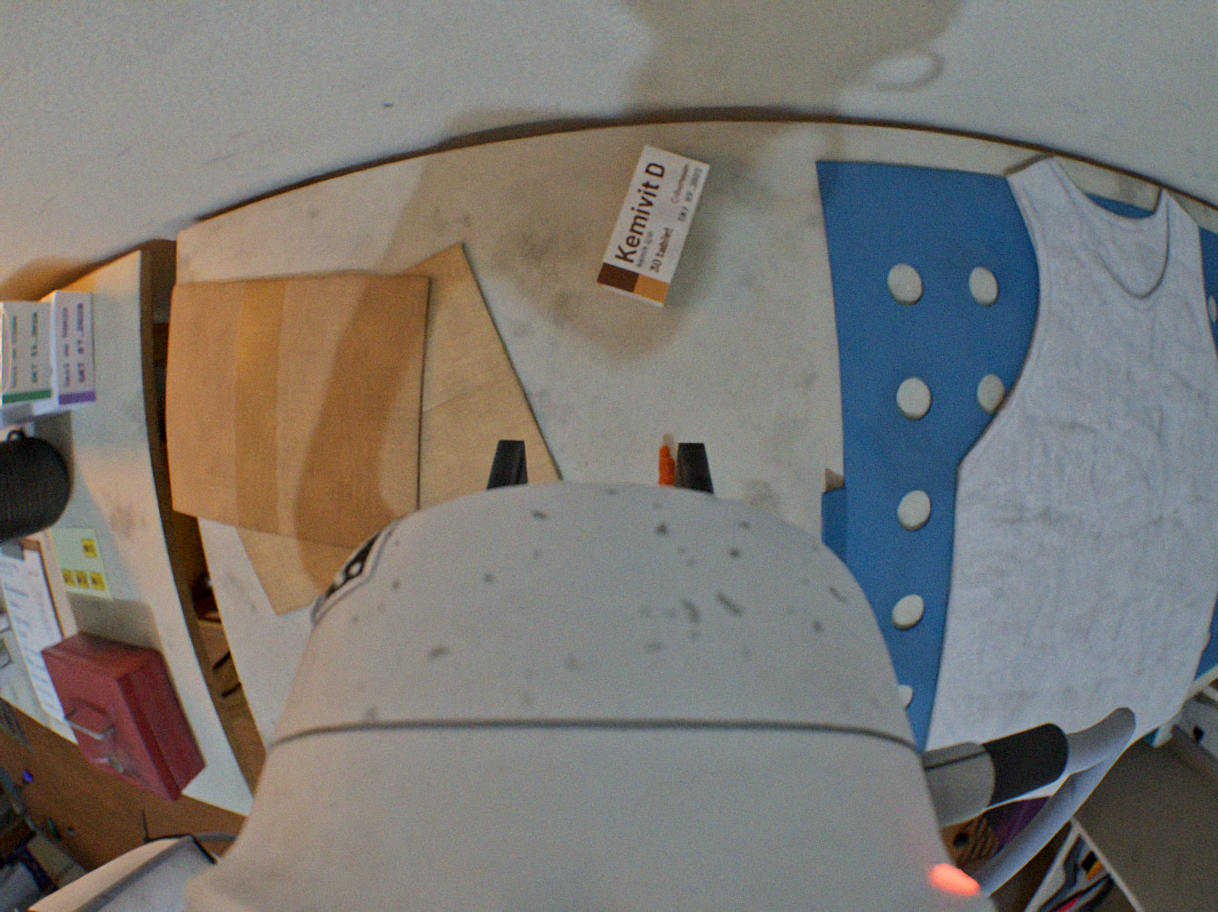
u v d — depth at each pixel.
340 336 0.420
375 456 0.431
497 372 0.421
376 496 0.435
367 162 0.429
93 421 0.458
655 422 0.423
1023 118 0.336
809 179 0.391
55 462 0.436
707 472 0.089
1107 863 0.577
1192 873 0.346
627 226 0.384
